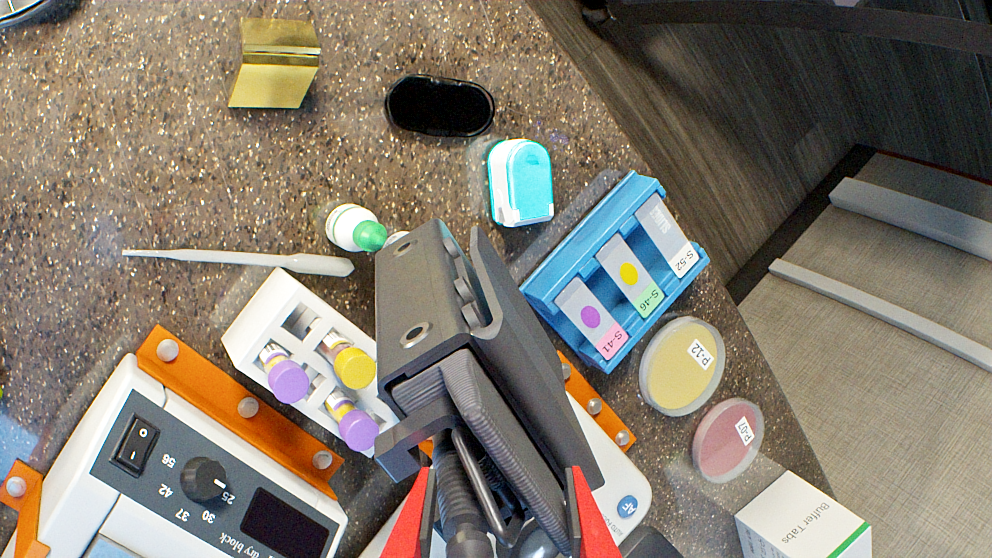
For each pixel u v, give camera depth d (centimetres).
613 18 120.0
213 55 33.4
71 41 28.1
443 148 44.3
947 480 126.1
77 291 37.0
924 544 124.2
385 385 21.2
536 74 44.1
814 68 155.5
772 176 169.4
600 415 63.6
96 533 38.1
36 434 40.0
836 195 167.1
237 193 39.3
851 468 139.9
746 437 73.1
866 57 160.5
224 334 43.8
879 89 169.2
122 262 37.7
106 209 35.3
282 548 46.6
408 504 19.4
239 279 42.5
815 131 167.5
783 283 170.7
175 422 40.0
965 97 187.6
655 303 56.4
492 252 25.9
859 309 153.2
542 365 24.0
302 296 39.5
